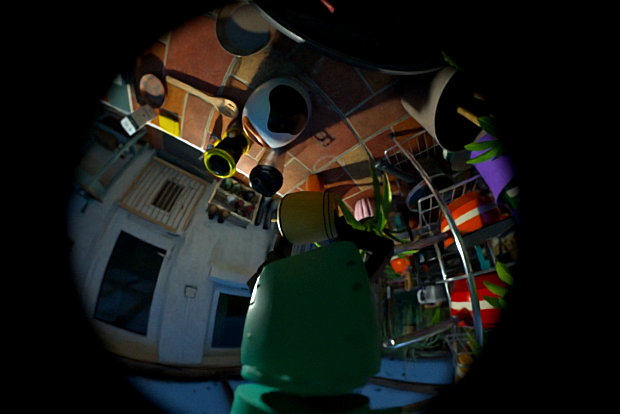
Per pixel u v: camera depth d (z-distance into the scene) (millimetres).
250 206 1378
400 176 273
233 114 297
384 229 541
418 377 479
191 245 1071
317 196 153
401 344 124
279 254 159
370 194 560
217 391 494
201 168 1247
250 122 164
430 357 659
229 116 301
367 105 245
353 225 429
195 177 1289
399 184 397
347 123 310
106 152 496
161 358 482
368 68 96
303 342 50
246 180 1414
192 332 783
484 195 108
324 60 167
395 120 254
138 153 762
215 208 1092
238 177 1377
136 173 786
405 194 355
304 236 158
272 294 90
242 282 1242
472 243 180
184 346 672
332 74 195
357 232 118
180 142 915
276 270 114
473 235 180
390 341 142
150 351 485
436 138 141
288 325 62
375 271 80
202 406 298
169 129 305
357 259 82
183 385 407
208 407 309
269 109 153
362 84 199
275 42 134
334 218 144
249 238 1536
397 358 960
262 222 1732
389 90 189
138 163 788
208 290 1045
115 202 601
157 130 743
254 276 149
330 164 458
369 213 527
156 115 251
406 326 751
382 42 64
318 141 381
